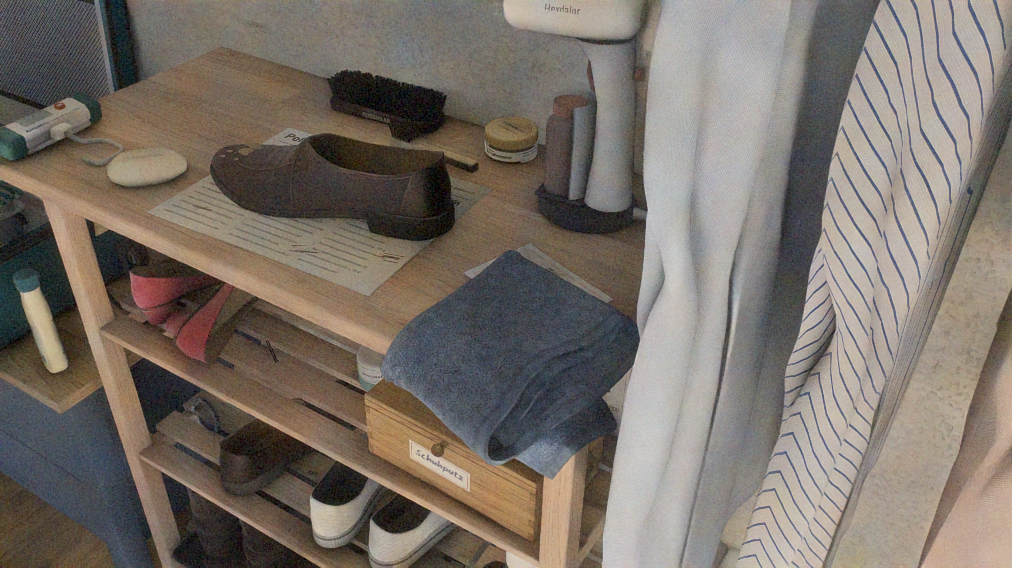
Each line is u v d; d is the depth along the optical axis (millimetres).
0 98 1712
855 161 386
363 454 1118
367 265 920
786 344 829
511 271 869
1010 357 421
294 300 882
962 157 393
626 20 841
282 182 969
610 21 843
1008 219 881
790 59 452
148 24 1445
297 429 1150
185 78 1271
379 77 1194
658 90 421
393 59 1204
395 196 931
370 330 842
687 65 410
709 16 405
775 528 525
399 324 848
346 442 1134
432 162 961
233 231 966
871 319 455
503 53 1104
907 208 408
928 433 1047
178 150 1107
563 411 741
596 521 1041
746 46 415
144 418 1439
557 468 739
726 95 428
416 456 1065
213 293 1279
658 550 636
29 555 1700
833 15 515
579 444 734
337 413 1179
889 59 363
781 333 814
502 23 1083
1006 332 621
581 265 927
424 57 1174
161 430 1500
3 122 1690
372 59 1224
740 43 415
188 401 1547
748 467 872
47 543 1722
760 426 856
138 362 1484
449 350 773
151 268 1314
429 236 951
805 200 632
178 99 1219
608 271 919
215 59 1324
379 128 1159
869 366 469
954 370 990
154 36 1452
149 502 1520
